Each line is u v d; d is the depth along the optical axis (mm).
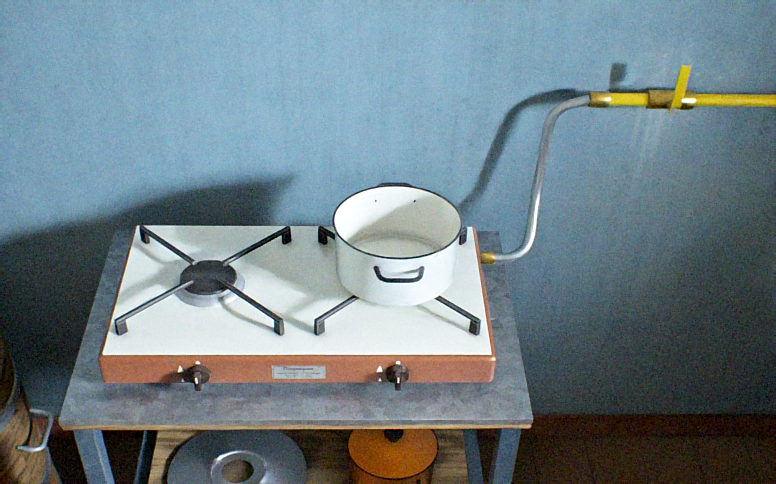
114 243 1787
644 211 1858
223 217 1843
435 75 1652
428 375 1510
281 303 1568
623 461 2219
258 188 1800
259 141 1731
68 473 2157
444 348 1499
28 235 1860
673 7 1579
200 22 1577
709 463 2221
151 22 1574
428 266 1475
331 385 1534
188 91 1661
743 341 2103
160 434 2000
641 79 1667
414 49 1618
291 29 1589
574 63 1643
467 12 1576
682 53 1635
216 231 1704
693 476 2192
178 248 1667
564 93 1681
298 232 1708
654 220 1874
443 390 1531
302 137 1728
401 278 1436
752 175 1808
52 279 1936
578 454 2231
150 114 1689
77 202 1811
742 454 2243
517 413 1499
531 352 2109
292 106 1685
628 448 2248
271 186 1798
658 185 1818
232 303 1565
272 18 1575
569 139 1745
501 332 1634
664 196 1835
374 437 1867
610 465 2210
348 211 1571
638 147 1760
